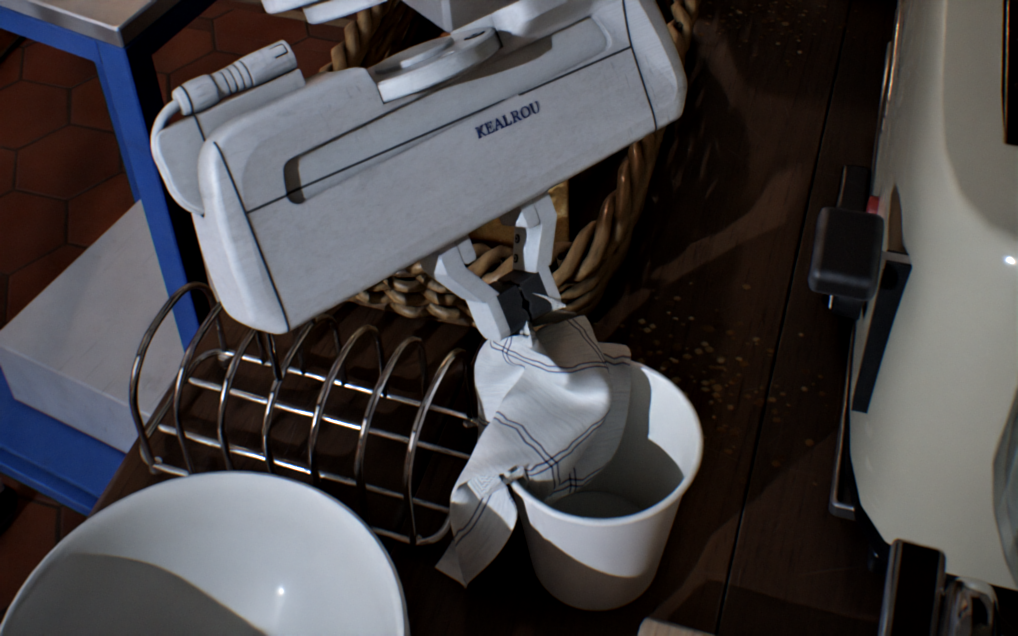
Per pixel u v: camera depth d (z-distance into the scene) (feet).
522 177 1.664
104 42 2.884
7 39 7.639
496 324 1.684
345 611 1.646
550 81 1.684
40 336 4.722
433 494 1.971
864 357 1.710
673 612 1.822
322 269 1.538
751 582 1.852
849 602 1.826
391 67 1.615
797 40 2.761
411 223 1.592
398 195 1.584
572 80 1.700
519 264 1.747
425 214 1.601
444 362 1.844
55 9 2.893
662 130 2.256
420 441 2.010
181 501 1.662
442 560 1.885
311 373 2.105
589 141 1.712
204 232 1.543
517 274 1.737
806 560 1.875
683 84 1.780
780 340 2.173
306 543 1.672
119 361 4.628
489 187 1.642
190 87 1.508
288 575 1.690
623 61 1.737
